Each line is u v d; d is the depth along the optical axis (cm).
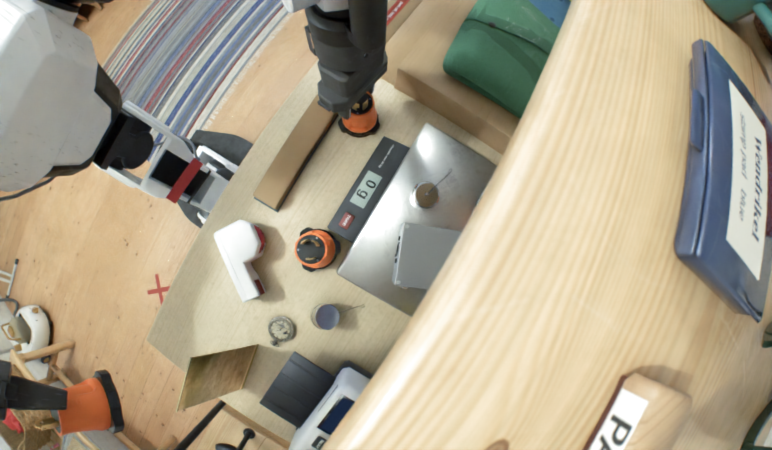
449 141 48.1
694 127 6.7
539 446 6.6
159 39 143.8
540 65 43.9
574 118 7.6
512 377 6.8
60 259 127.3
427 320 7.3
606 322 7.0
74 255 128.3
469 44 41.5
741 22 9.8
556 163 7.4
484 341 6.9
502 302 7.0
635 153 7.6
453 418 6.6
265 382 46.5
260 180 50.0
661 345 7.0
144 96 139.6
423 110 52.6
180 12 146.4
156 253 131.8
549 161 7.4
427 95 49.6
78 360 121.5
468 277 7.0
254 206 49.5
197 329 46.8
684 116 8.0
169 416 122.6
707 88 6.9
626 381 6.4
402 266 40.2
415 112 52.5
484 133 50.0
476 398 6.7
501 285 7.0
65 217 130.1
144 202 134.1
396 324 48.6
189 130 138.7
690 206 6.7
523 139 8.1
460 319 6.9
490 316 6.9
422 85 47.1
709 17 9.2
